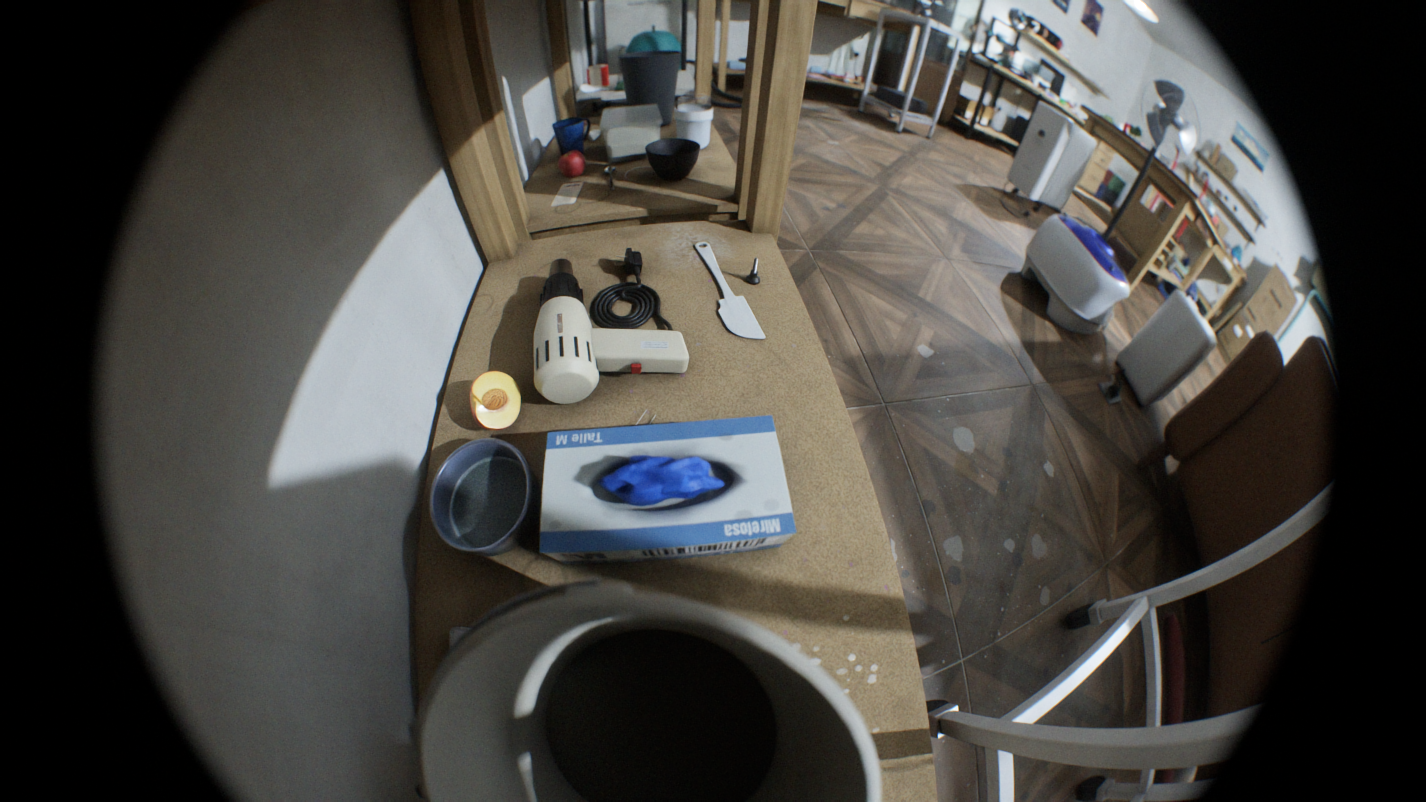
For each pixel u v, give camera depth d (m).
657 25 1.623
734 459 0.344
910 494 0.568
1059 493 0.566
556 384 0.399
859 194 1.126
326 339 0.236
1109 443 0.635
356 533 0.256
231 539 0.099
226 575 0.084
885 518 0.546
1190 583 0.178
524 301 0.542
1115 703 0.294
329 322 0.239
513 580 0.332
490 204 0.501
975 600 0.469
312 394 0.217
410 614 0.306
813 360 0.498
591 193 0.735
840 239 0.944
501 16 0.451
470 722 0.136
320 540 0.202
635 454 0.342
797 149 1.329
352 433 0.274
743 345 0.506
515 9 0.502
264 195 0.117
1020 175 1.316
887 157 1.414
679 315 0.531
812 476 0.411
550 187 0.761
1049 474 0.589
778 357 0.498
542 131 0.916
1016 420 0.657
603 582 0.341
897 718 0.268
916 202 1.155
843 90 2.237
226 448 0.109
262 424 0.152
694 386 0.467
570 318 0.423
